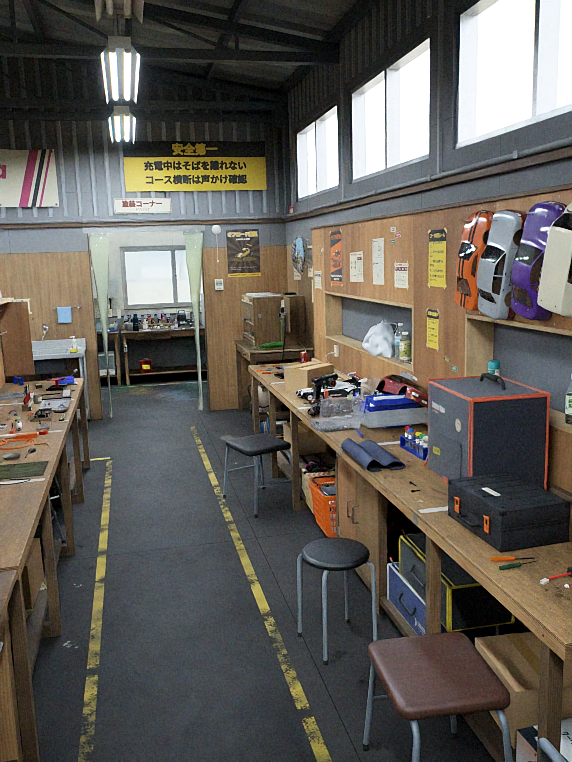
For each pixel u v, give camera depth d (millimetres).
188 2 5404
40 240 7239
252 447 4721
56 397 5014
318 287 6050
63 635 3289
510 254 2879
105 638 3250
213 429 7082
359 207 5318
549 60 3013
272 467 5461
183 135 7373
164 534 4442
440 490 2854
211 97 7130
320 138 6429
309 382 4894
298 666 2980
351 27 5139
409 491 2854
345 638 3183
